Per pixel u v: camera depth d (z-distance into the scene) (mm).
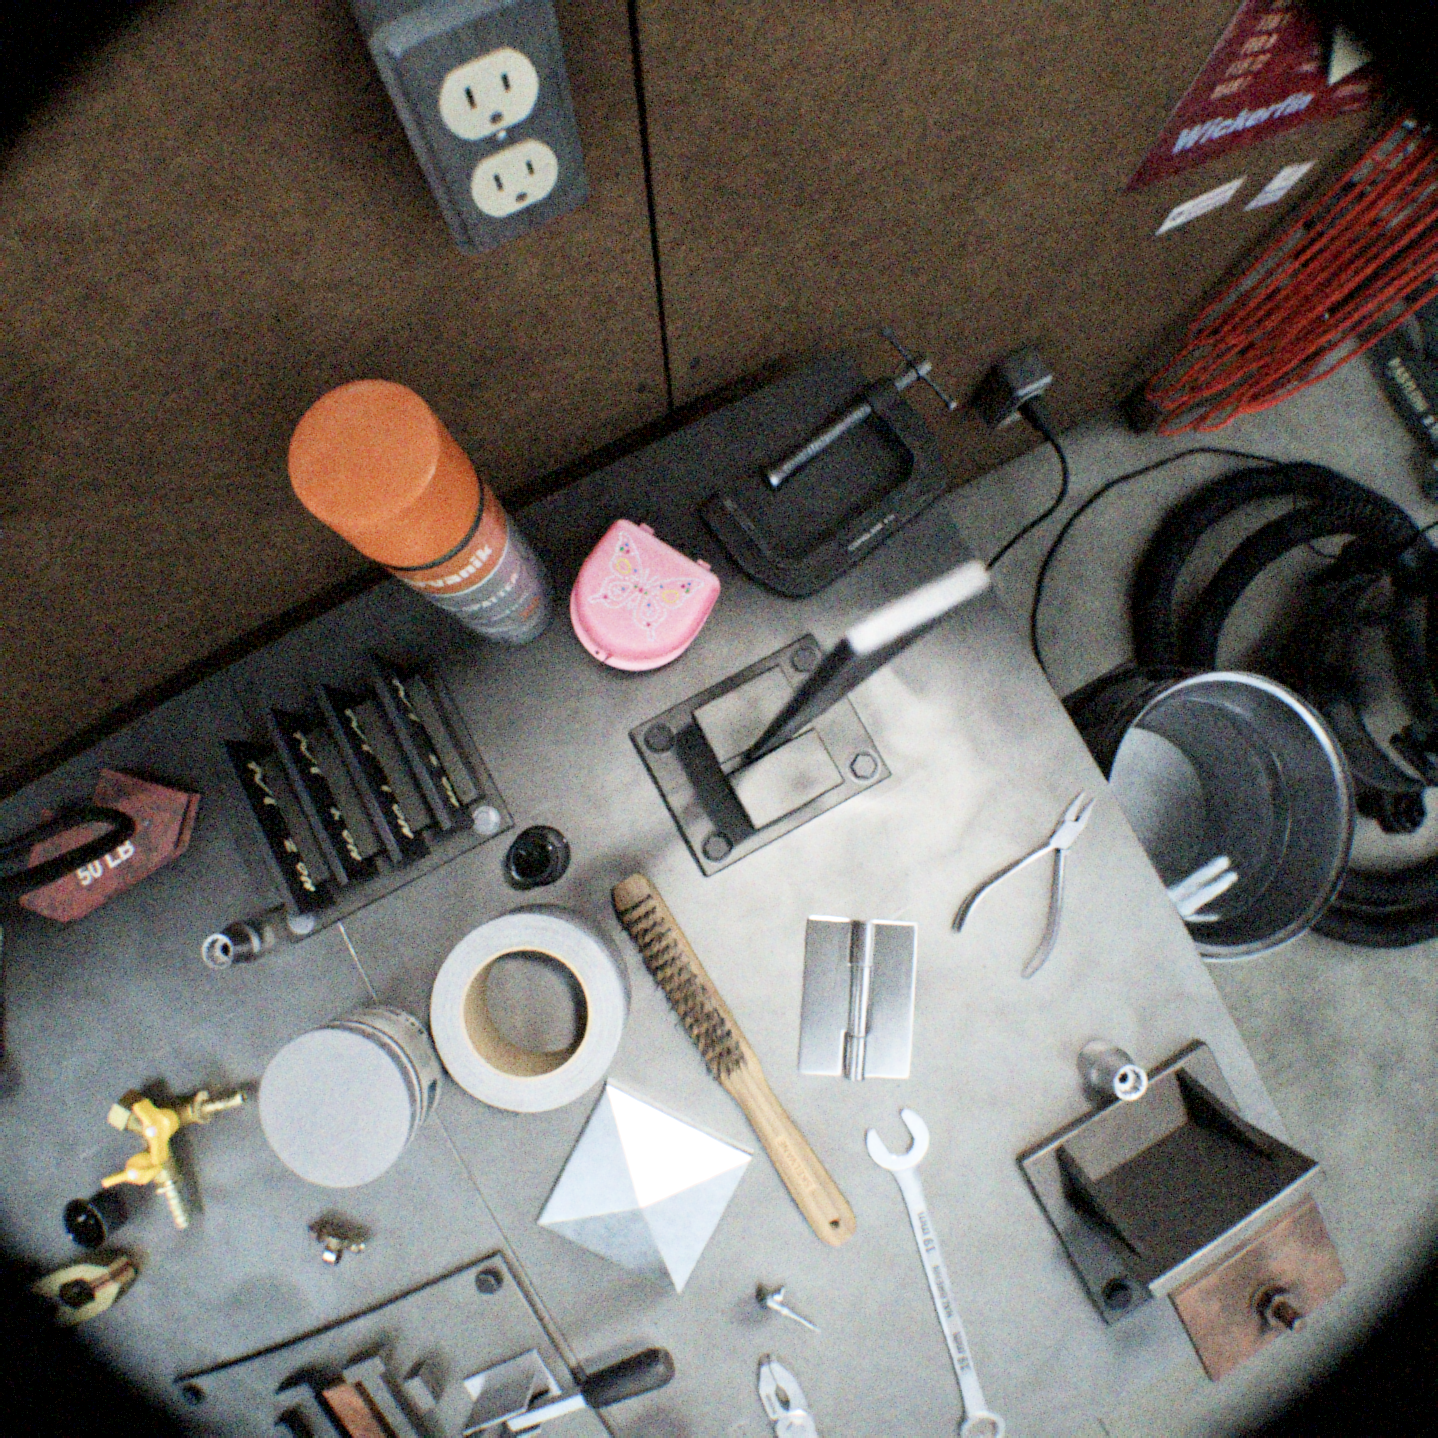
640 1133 483
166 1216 484
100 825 502
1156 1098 493
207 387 350
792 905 518
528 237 373
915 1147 493
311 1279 481
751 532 529
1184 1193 428
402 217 323
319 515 303
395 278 353
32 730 537
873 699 537
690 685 536
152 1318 472
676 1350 479
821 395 565
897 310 648
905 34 357
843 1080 504
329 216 302
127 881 511
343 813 494
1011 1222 493
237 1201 487
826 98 378
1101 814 529
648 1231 468
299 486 303
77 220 240
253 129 249
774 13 312
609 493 553
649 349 521
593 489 553
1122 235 717
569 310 442
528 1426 434
